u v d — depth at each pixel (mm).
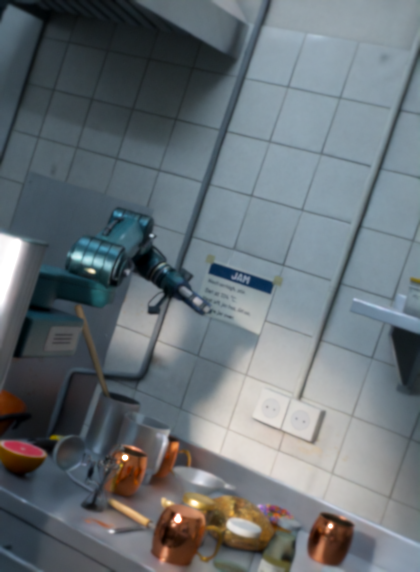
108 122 2950
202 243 2741
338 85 2582
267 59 2697
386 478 2407
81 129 2999
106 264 1906
